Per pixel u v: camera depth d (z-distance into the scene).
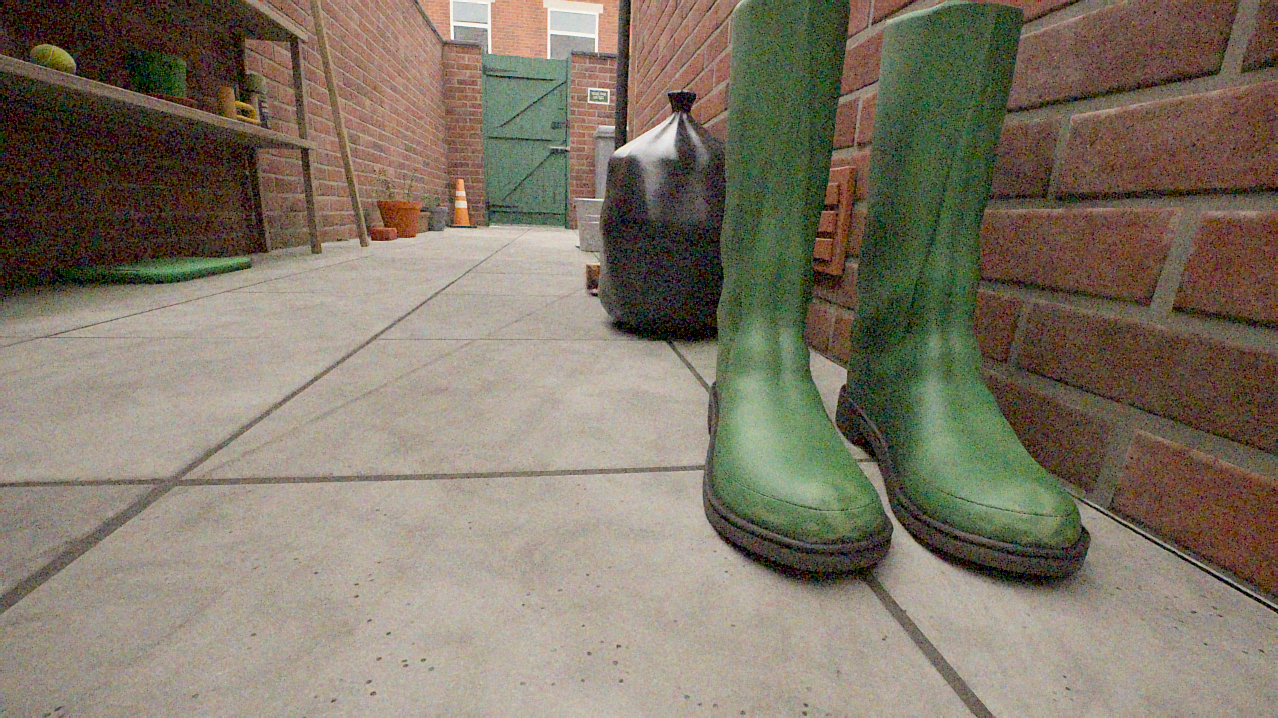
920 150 0.404
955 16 0.369
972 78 0.377
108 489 0.353
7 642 0.228
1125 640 0.263
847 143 0.758
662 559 0.319
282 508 0.349
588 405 0.569
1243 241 0.306
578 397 0.591
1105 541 0.352
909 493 0.366
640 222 0.798
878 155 0.454
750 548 0.312
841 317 0.778
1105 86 0.387
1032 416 0.458
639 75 2.684
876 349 0.469
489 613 0.268
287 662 0.230
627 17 2.807
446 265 1.845
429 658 0.238
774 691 0.229
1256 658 0.253
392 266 1.755
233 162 1.872
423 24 4.546
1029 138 0.456
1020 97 0.463
